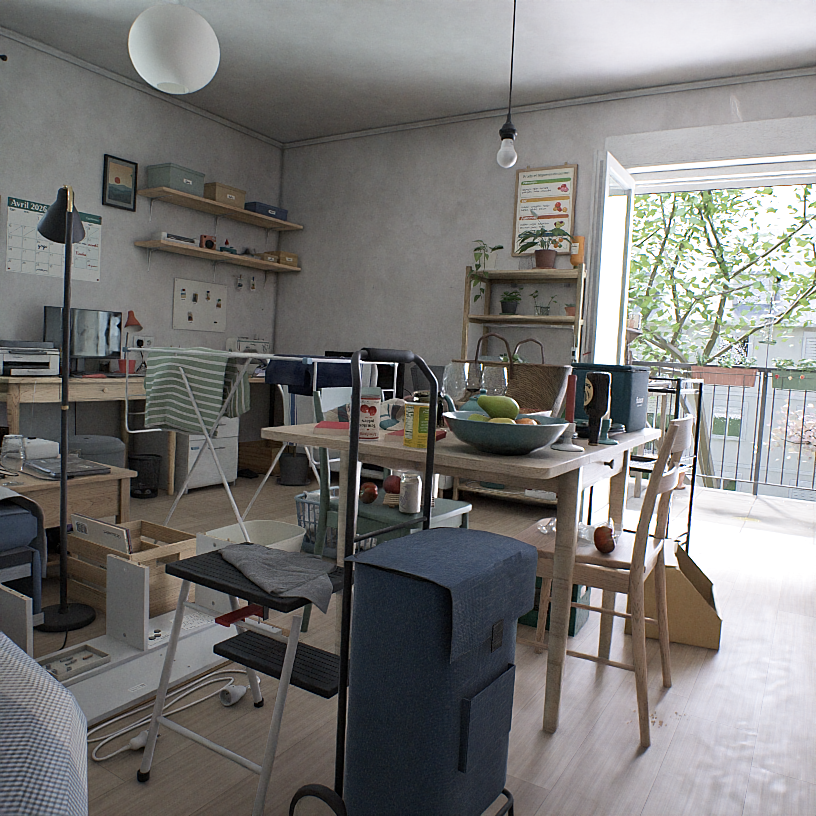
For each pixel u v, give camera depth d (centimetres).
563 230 401.3
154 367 278.5
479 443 149.1
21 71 368.9
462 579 105.9
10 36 360.3
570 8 313.3
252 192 530.6
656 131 388.8
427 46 362.8
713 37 330.5
